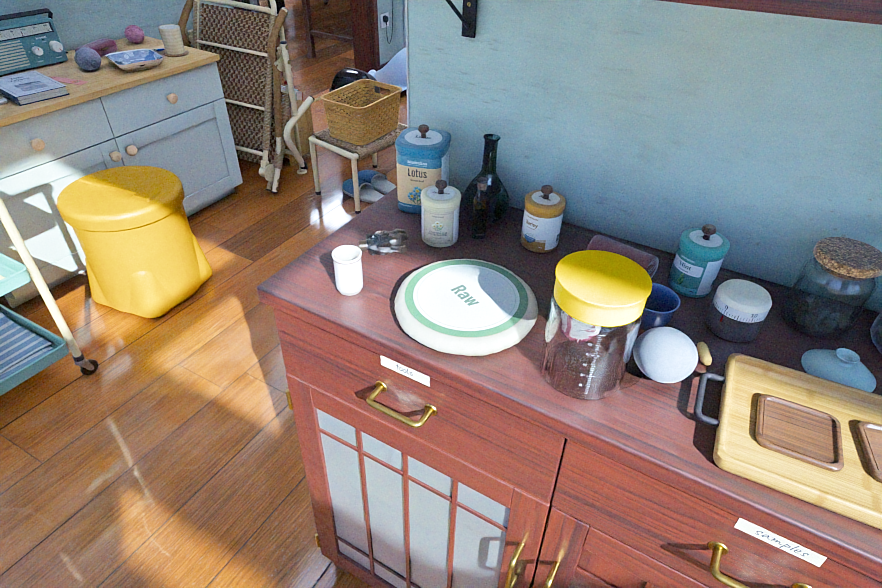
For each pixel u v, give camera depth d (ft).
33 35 6.644
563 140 2.921
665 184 2.777
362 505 3.418
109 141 6.665
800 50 2.249
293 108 8.417
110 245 5.933
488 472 2.532
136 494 4.779
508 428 2.299
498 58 2.869
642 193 2.858
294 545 4.458
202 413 5.444
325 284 2.655
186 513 4.653
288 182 9.100
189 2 8.342
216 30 8.366
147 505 4.703
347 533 3.752
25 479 4.879
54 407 5.476
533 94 2.874
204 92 7.539
